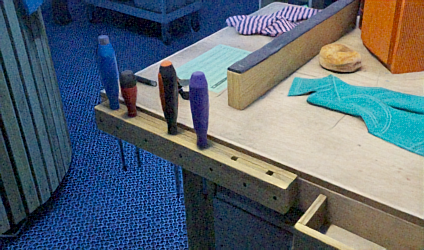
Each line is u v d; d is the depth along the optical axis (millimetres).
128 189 2179
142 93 919
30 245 1892
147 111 863
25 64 1797
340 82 894
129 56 3532
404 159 706
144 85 949
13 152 1787
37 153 1906
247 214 851
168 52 3601
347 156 717
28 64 1816
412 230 612
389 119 782
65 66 3406
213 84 944
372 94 867
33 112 1861
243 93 839
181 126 820
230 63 1030
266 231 837
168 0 3631
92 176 2264
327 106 839
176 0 3707
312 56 1039
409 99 839
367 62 1012
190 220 987
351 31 1175
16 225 1994
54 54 3585
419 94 879
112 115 867
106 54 825
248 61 851
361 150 729
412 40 928
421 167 688
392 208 618
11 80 1731
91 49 3666
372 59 1024
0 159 1744
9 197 1812
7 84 1735
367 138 758
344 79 946
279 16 1209
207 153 751
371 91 875
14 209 1843
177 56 1074
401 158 708
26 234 1942
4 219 1817
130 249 1851
